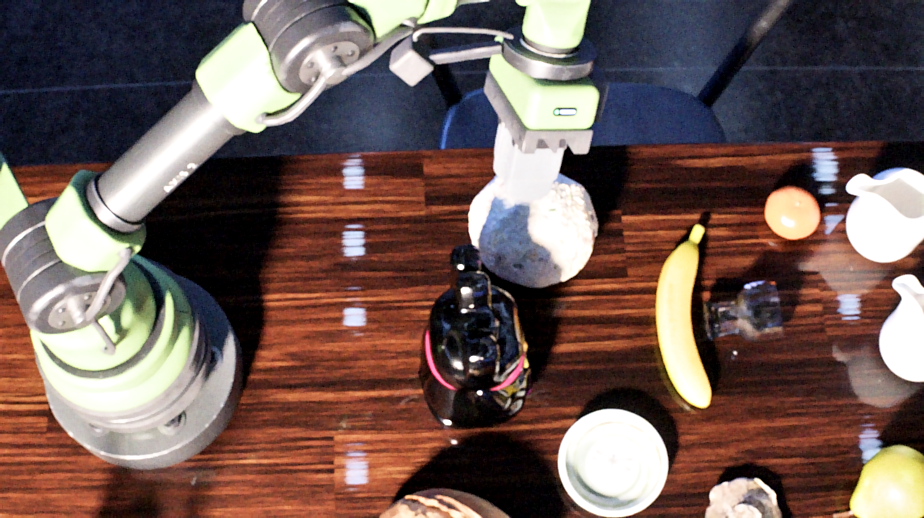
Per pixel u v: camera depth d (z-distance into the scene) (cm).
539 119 81.8
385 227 111.7
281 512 101.1
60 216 75.0
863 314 109.3
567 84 81.6
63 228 74.9
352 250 110.8
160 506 101.0
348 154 114.6
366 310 108.5
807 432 104.8
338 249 110.8
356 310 108.5
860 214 106.5
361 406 105.0
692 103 149.4
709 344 107.9
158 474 102.1
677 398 105.9
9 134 216.9
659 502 102.2
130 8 228.2
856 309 109.5
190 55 224.1
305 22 67.0
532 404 105.4
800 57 227.0
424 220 112.1
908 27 230.7
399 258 110.6
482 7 229.5
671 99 149.5
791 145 116.1
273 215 112.0
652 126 148.3
